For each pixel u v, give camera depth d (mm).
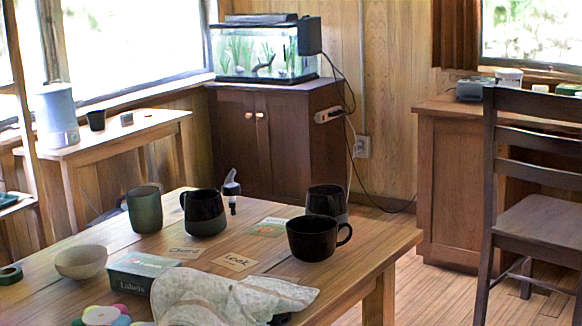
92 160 2780
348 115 3727
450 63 3202
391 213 3775
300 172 3577
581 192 3181
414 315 2741
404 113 3538
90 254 1475
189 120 3769
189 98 3727
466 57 3128
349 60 3583
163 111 3243
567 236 2241
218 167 3876
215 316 1094
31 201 2628
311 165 3532
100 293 1354
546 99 1970
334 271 1398
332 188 1602
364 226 1611
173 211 1764
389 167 3721
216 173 3903
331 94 3540
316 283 1353
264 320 1166
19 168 2911
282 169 3644
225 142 3784
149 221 1615
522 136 2091
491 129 2154
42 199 2651
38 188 2622
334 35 3568
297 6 3613
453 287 2946
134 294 1342
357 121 3712
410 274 3077
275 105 3500
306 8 3588
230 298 1168
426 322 2687
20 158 2903
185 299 1113
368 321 1638
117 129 2956
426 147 2865
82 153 2691
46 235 2707
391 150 3671
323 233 1388
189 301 1103
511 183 2798
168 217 1726
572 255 2173
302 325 1215
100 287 1379
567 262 2195
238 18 3587
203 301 1105
